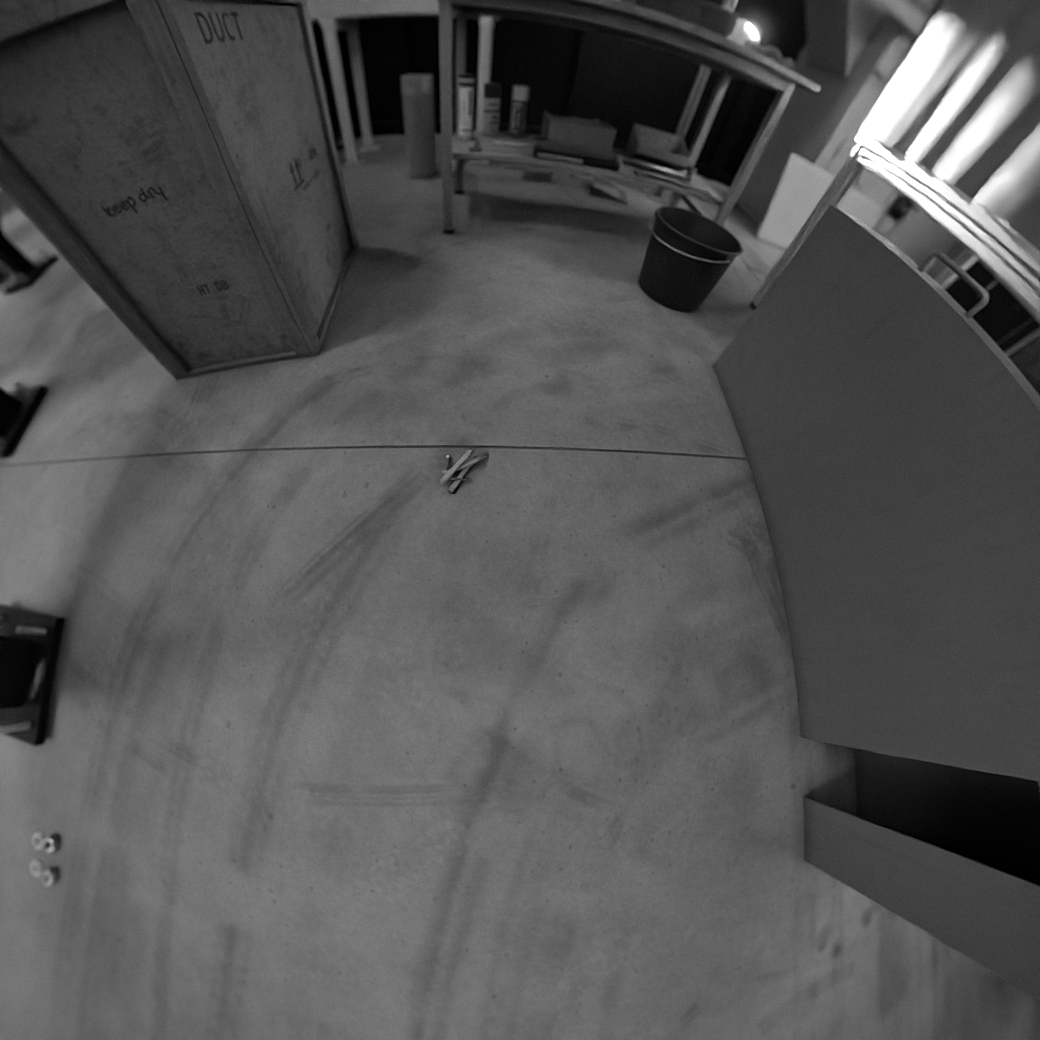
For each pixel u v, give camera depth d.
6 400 0.525
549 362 0.868
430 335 0.862
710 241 0.962
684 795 0.511
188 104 0.233
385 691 0.536
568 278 1.044
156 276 0.461
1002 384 0.241
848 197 1.278
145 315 0.527
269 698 0.494
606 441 0.791
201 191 0.361
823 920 0.380
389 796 0.463
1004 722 0.210
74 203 0.267
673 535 0.720
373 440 0.720
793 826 0.483
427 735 0.517
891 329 0.399
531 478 0.730
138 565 0.529
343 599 0.587
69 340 0.739
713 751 0.549
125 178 0.281
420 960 0.333
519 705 0.557
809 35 0.805
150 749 0.397
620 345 0.933
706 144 1.814
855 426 0.504
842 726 0.472
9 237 1.119
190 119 0.251
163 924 0.259
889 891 0.265
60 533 0.505
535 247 1.109
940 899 0.195
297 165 0.542
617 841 0.468
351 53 0.991
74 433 0.610
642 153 0.994
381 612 0.589
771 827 0.483
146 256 0.415
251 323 0.662
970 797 0.281
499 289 0.974
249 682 0.497
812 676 0.573
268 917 0.320
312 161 0.603
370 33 1.089
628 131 1.803
